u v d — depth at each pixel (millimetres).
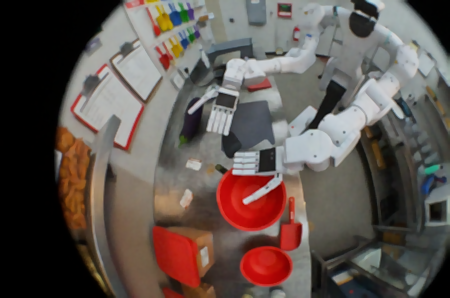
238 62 348
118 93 164
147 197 341
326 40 1957
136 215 249
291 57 443
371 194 1202
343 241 1030
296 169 296
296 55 426
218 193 377
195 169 519
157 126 455
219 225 427
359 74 386
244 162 380
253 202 456
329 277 535
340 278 460
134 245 172
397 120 638
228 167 517
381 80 232
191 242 246
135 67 204
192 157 544
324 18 231
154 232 237
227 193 419
